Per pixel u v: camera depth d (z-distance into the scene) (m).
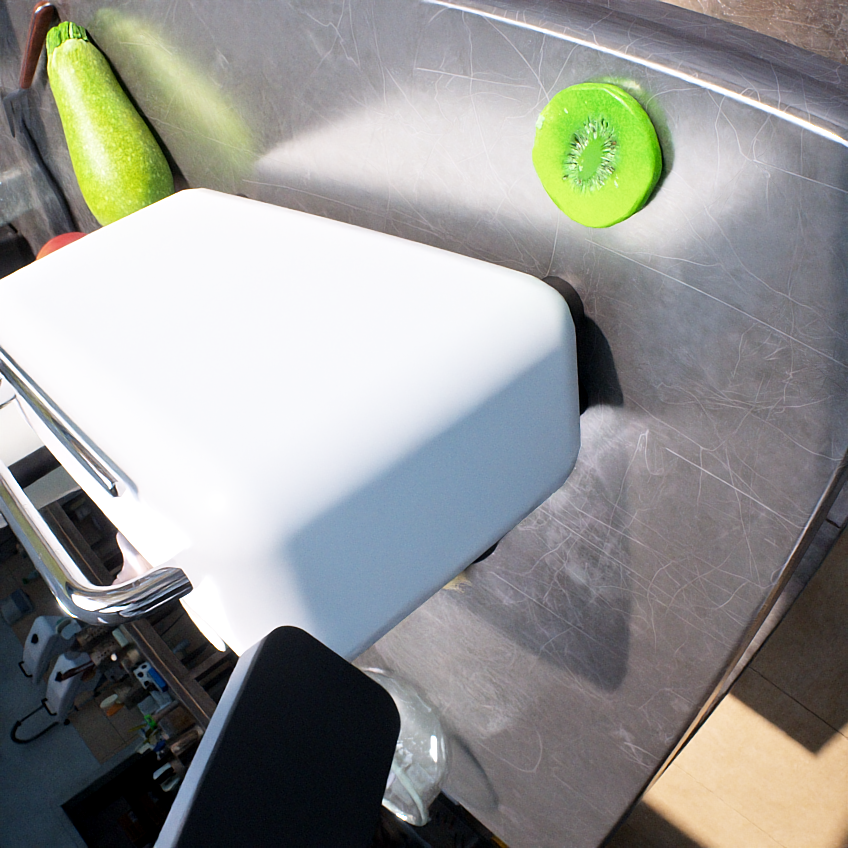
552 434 0.257
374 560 0.217
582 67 0.215
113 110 0.422
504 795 0.607
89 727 6.285
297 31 0.299
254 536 0.189
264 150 0.367
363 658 0.678
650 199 0.224
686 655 0.327
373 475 0.206
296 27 0.298
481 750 0.586
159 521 0.207
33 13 0.462
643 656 0.353
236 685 0.090
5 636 6.893
